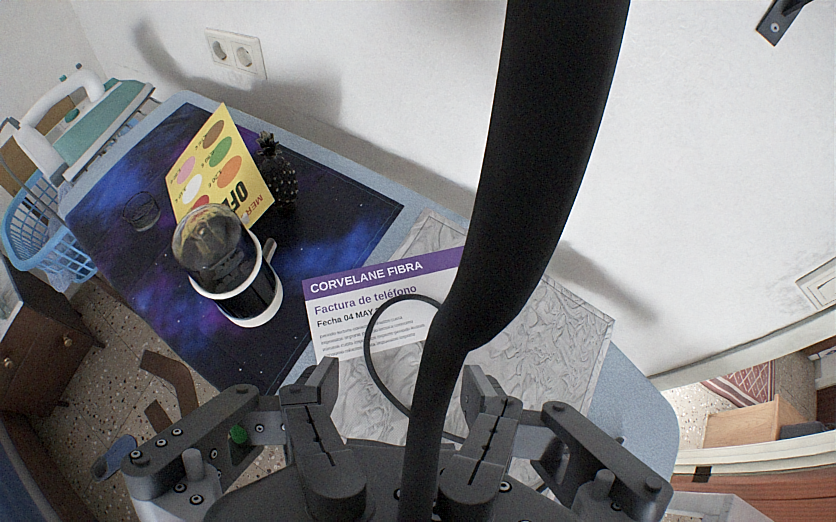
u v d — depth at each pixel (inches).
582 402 13.04
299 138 18.45
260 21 15.26
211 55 19.05
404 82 14.85
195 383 42.16
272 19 14.84
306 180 17.01
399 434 12.00
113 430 36.43
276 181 13.20
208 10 15.87
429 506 2.03
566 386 13.35
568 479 3.17
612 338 21.79
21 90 20.91
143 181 16.18
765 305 11.16
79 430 34.90
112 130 17.74
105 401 38.11
